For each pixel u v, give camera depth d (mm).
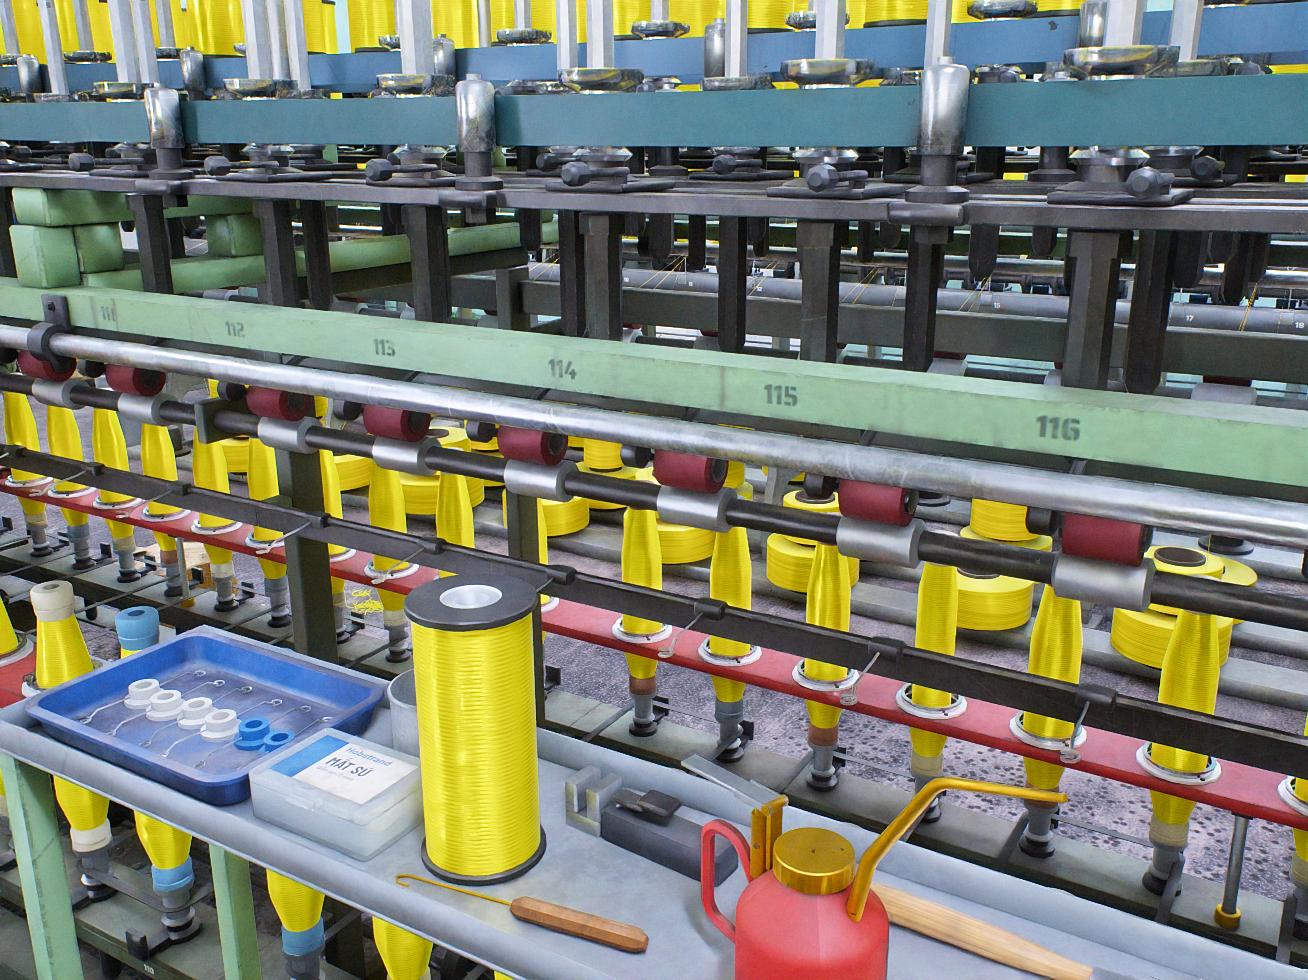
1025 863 1700
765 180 961
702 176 972
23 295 1146
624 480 1066
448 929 688
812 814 774
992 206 660
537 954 653
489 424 1083
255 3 961
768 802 623
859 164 1438
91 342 1079
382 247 1494
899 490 896
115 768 838
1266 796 1520
